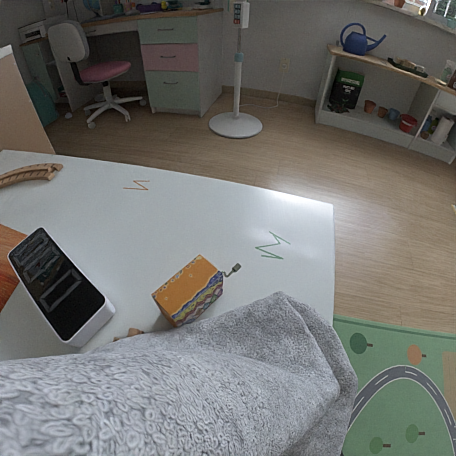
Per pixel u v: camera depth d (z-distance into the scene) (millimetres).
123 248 287
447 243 1013
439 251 981
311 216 325
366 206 1157
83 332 200
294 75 1750
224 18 1522
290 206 335
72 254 279
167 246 290
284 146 1468
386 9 1126
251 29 1547
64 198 342
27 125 516
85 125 1678
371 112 1684
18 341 204
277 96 1927
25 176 367
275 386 77
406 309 807
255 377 68
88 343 213
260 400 57
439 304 809
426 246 1000
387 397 610
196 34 1210
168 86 1530
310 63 1634
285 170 1312
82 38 1071
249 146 1453
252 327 192
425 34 1136
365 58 1248
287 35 1515
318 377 157
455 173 1440
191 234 302
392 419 562
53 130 1667
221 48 1682
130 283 258
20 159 420
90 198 341
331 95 1656
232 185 360
